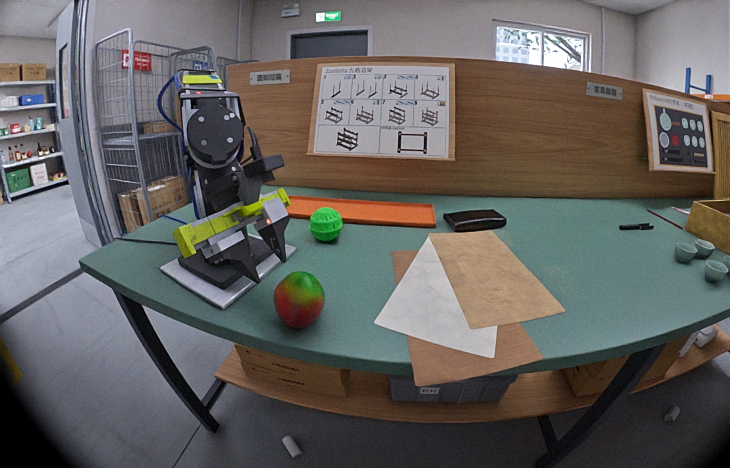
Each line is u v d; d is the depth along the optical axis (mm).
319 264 448
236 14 2705
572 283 374
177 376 466
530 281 392
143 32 1511
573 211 696
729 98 1147
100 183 1278
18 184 1748
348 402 641
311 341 277
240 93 840
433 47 2967
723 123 638
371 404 639
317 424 648
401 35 2968
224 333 277
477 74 757
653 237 488
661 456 305
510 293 366
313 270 428
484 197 834
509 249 501
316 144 766
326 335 289
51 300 735
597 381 549
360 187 879
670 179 753
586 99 734
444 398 629
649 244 460
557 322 294
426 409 621
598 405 352
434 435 623
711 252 337
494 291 372
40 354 427
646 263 391
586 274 393
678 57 1921
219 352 878
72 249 1253
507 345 267
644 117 717
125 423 410
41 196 2032
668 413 431
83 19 967
